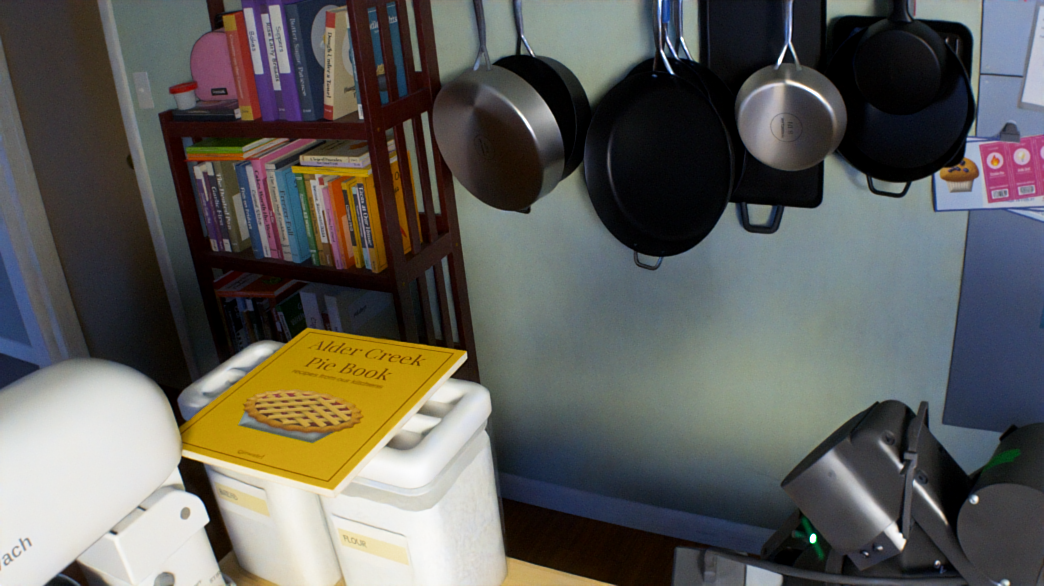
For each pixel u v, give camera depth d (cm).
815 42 159.4
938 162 142.5
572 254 207.5
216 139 216.3
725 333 197.4
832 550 43.9
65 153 299.7
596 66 184.8
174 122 209.4
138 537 66.8
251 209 211.4
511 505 247.6
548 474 240.9
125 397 64.5
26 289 324.9
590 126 170.4
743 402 202.7
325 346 92.0
